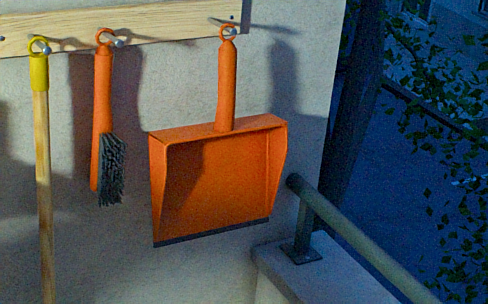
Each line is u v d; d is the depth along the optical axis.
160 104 1.420
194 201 1.468
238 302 1.768
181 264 1.629
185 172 1.438
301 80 1.552
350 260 1.696
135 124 1.414
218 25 1.336
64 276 1.498
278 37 1.476
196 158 1.440
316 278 1.631
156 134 1.367
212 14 1.365
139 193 1.491
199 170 1.452
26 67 1.264
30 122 1.313
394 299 1.602
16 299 1.469
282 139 1.465
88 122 1.366
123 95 1.374
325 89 1.593
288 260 1.672
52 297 1.424
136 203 1.499
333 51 1.556
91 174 1.393
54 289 1.421
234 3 1.376
